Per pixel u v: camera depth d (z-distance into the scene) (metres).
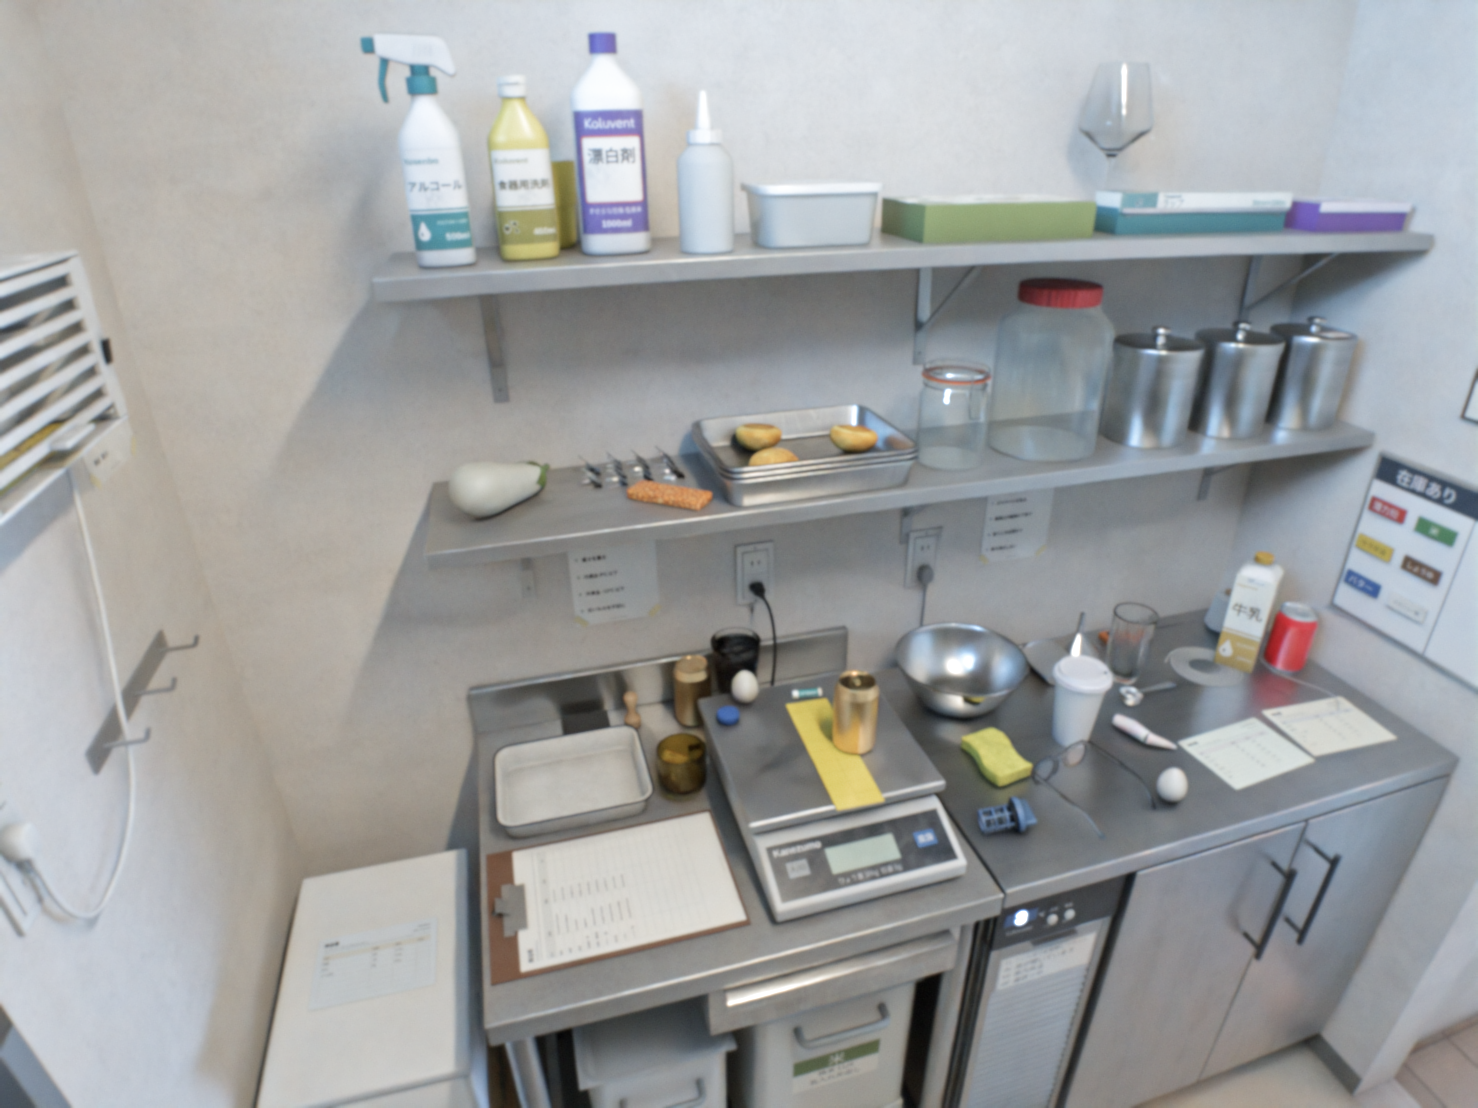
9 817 0.704
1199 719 1.491
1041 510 1.649
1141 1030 1.461
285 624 1.330
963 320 1.428
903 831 1.190
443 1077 1.111
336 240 1.120
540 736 1.483
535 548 1.114
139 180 1.026
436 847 1.600
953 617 1.705
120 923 0.872
